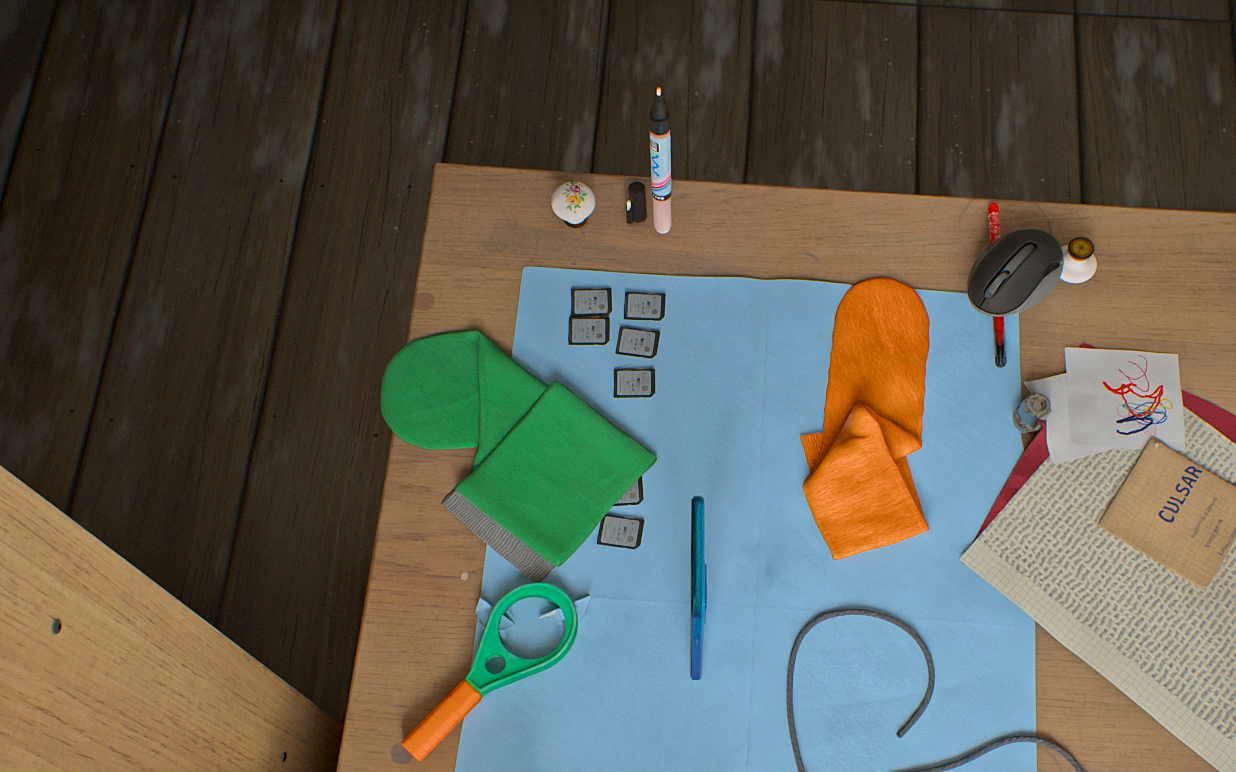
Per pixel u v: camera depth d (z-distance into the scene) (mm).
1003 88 2062
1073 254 920
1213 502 883
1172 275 951
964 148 2019
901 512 865
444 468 881
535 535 852
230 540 1761
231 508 1775
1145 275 950
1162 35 2106
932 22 2104
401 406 894
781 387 906
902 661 841
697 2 2105
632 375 906
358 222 1942
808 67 2066
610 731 819
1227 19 2122
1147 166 2016
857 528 856
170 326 1870
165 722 661
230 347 1861
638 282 935
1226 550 871
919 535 872
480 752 812
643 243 948
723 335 920
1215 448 901
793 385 905
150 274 1899
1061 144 2026
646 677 832
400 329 1879
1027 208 968
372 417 1829
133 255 1916
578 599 843
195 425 1817
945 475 888
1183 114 2053
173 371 1845
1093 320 936
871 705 830
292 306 1887
